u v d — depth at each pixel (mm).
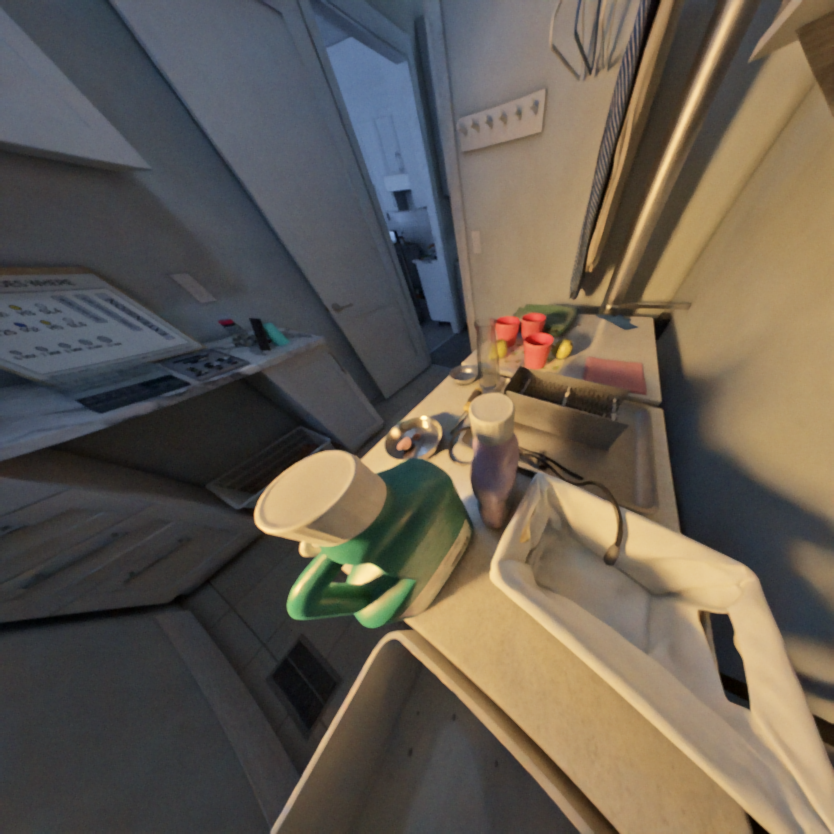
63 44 939
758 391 484
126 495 906
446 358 2842
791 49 802
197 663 949
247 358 1094
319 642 999
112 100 996
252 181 1162
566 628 181
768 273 599
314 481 130
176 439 1273
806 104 796
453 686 322
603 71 920
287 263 1444
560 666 261
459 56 1048
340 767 353
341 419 1517
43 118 786
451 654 274
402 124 2186
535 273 1446
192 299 1191
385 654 379
